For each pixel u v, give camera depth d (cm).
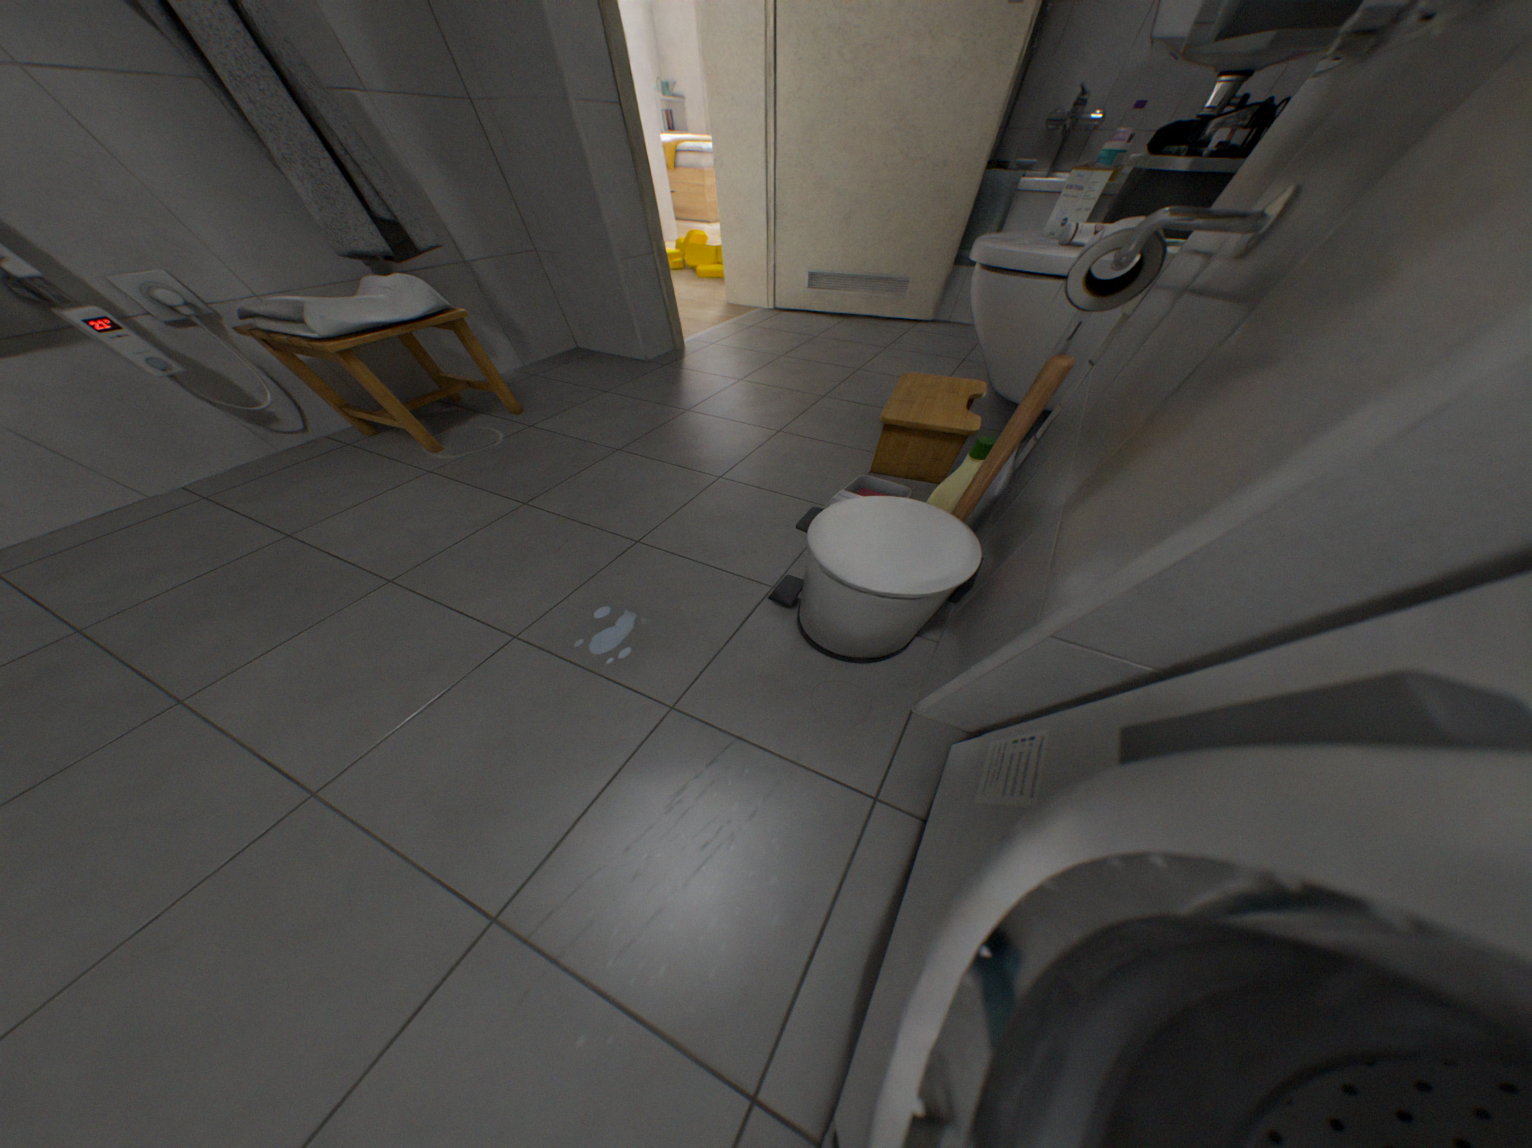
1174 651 26.4
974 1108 17.8
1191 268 43.7
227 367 87.1
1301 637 21.6
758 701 58.3
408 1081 34.4
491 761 52.0
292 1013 36.9
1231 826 12.1
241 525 81.5
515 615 67.7
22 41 58.3
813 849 46.2
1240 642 23.5
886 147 137.4
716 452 104.0
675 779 51.0
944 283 169.6
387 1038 36.0
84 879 43.1
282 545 77.8
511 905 42.4
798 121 136.3
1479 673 12.3
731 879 44.2
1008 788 33.8
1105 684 32.7
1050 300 82.8
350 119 85.2
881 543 43.4
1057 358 38.5
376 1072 34.7
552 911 42.1
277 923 41.0
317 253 90.0
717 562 77.1
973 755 44.7
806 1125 33.3
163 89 68.0
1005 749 37.9
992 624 42.7
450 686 58.9
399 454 100.3
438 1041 35.9
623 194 110.1
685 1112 33.6
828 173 145.9
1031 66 156.0
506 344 131.4
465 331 95.5
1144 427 32.1
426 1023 36.7
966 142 132.8
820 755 53.3
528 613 68.1
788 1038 36.5
